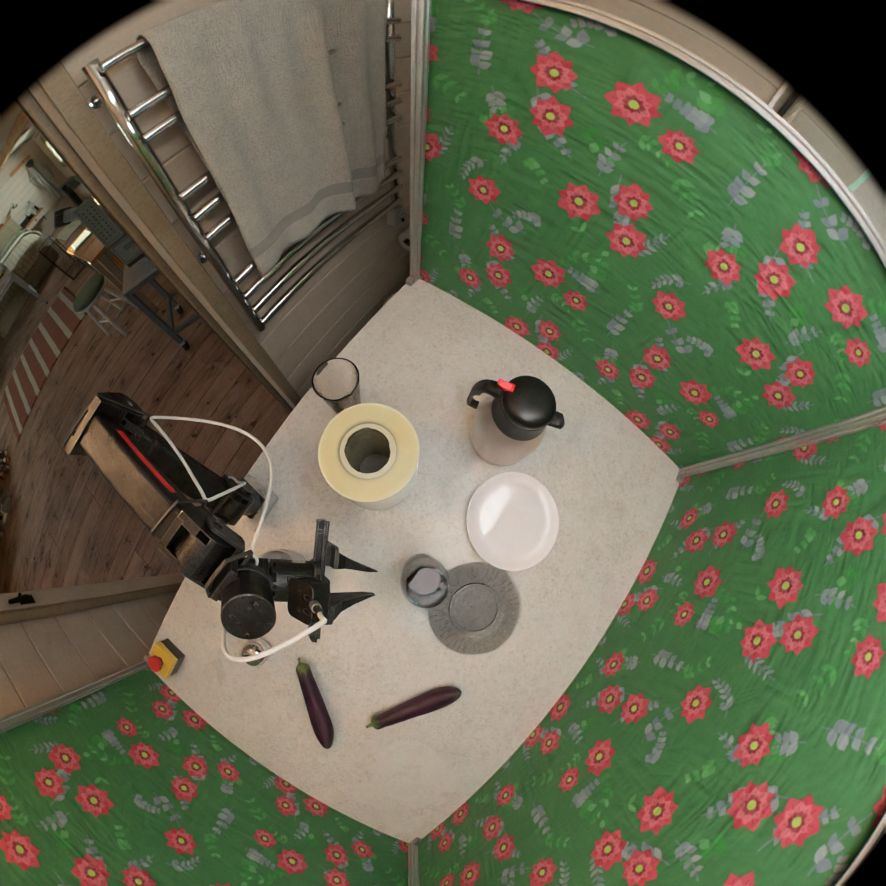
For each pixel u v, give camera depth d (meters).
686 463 0.669
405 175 0.858
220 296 0.679
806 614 0.219
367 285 1.277
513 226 0.444
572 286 0.494
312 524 0.690
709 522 0.527
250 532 0.687
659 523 0.694
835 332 0.145
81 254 0.961
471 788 0.640
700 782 0.229
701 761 0.253
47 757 0.227
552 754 0.540
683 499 0.655
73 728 0.328
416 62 0.171
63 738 0.289
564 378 0.721
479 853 0.448
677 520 0.642
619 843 0.256
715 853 0.126
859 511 0.167
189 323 1.484
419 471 0.700
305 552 0.685
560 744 0.543
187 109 0.168
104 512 1.586
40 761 0.207
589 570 0.685
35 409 1.651
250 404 1.638
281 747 0.646
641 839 0.233
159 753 0.456
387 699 0.660
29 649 0.452
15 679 0.347
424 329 0.727
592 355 0.623
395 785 0.640
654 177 0.206
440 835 0.587
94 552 1.564
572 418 0.712
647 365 0.531
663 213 0.247
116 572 1.556
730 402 0.427
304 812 0.568
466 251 0.569
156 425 0.385
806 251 0.110
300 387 1.398
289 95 0.268
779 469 0.370
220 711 0.651
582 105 0.163
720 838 0.138
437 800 0.636
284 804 0.558
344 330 1.392
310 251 0.752
